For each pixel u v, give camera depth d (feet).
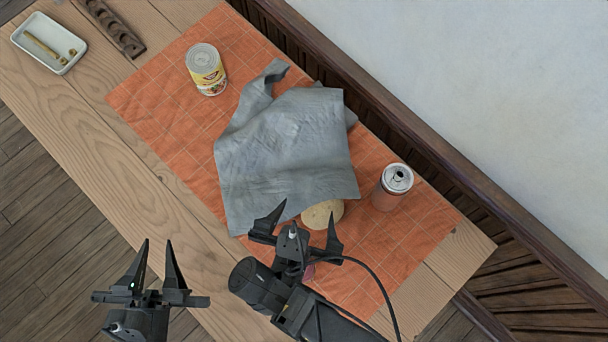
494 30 2.208
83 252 6.132
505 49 2.242
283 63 3.589
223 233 3.265
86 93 3.579
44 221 6.255
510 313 4.790
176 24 3.743
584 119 2.182
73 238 6.185
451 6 2.309
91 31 3.732
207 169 3.394
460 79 2.675
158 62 3.644
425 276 3.170
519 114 2.506
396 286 3.149
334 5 3.133
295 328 2.115
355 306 3.115
